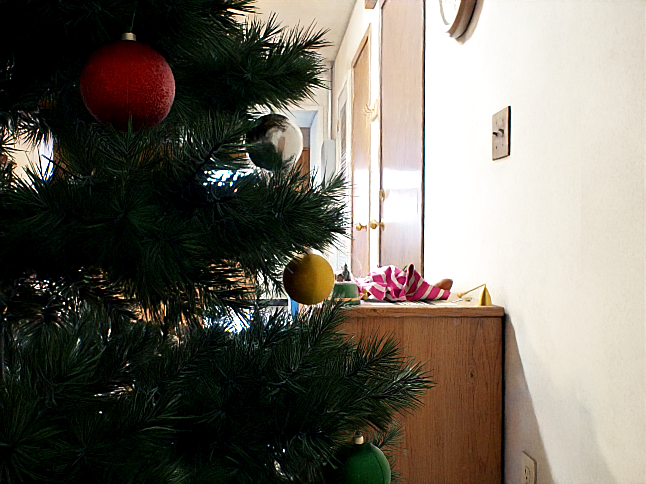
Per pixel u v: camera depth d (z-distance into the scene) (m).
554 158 1.358
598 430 1.168
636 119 1.055
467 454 1.620
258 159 0.775
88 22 0.497
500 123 1.660
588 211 1.211
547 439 1.381
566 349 1.296
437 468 1.614
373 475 0.597
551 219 1.370
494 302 1.711
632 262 1.063
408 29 2.807
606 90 1.150
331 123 6.030
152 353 0.778
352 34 4.727
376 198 3.611
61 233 0.481
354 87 4.592
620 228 1.100
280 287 0.834
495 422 1.626
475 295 1.869
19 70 0.604
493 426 1.625
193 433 0.581
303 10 4.718
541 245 1.419
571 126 1.282
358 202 4.339
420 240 2.494
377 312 1.593
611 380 1.125
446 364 1.617
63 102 0.588
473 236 1.892
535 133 1.456
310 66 0.748
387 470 0.610
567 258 1.295
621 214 1.098
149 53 0.488
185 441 0.578
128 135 0.478
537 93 1.446
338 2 4.556
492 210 1.732
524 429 1.505
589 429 1.201
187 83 0.704
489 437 1.624
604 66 1.157
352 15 4.736
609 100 1.139
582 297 1.232
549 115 1.383
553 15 1.368
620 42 1.105
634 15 1.063
